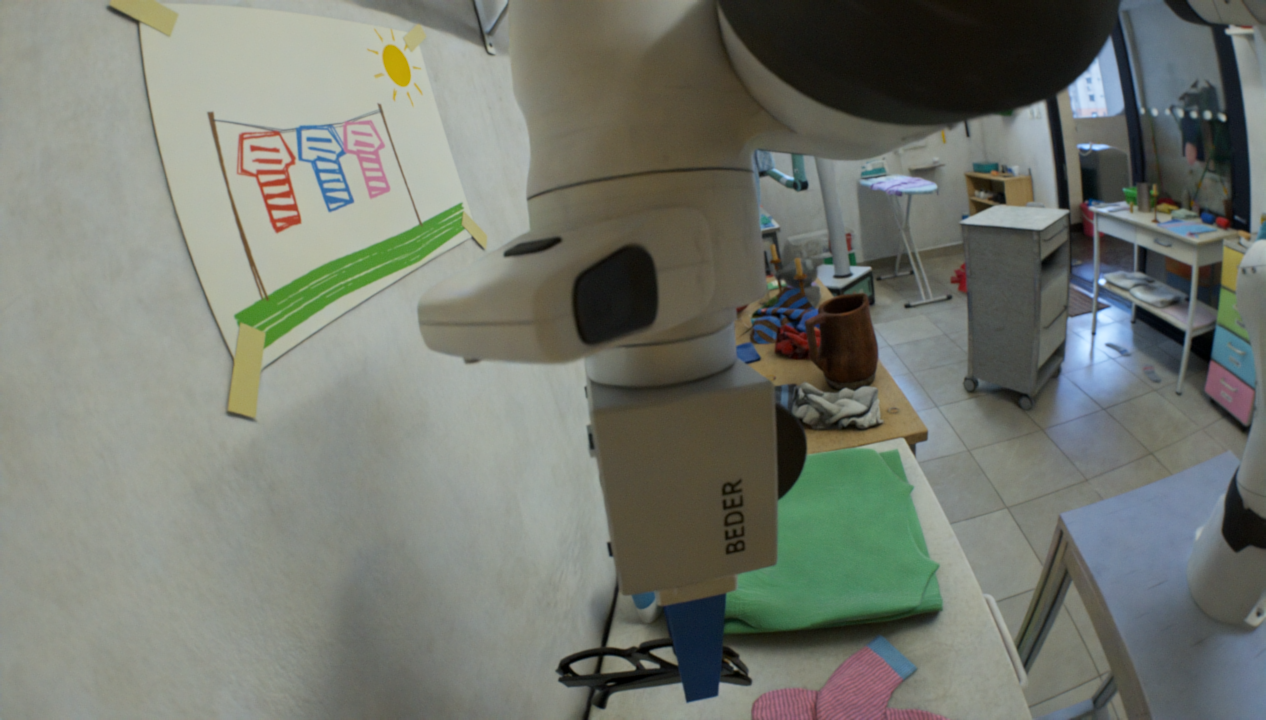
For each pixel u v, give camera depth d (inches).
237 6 7.61
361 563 9.80
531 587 17.01
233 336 7.74
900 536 21.20
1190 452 44.30
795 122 5.79
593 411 6.34
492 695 12.74
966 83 2.73
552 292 4.58
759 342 53.02
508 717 13.06
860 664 15.68
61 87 3.69
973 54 2.50
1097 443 58.38
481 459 16.00
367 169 12.52
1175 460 45.31
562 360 4.73
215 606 5.89
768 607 18.62
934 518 21.72
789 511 25.06
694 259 5.91
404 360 13.17
